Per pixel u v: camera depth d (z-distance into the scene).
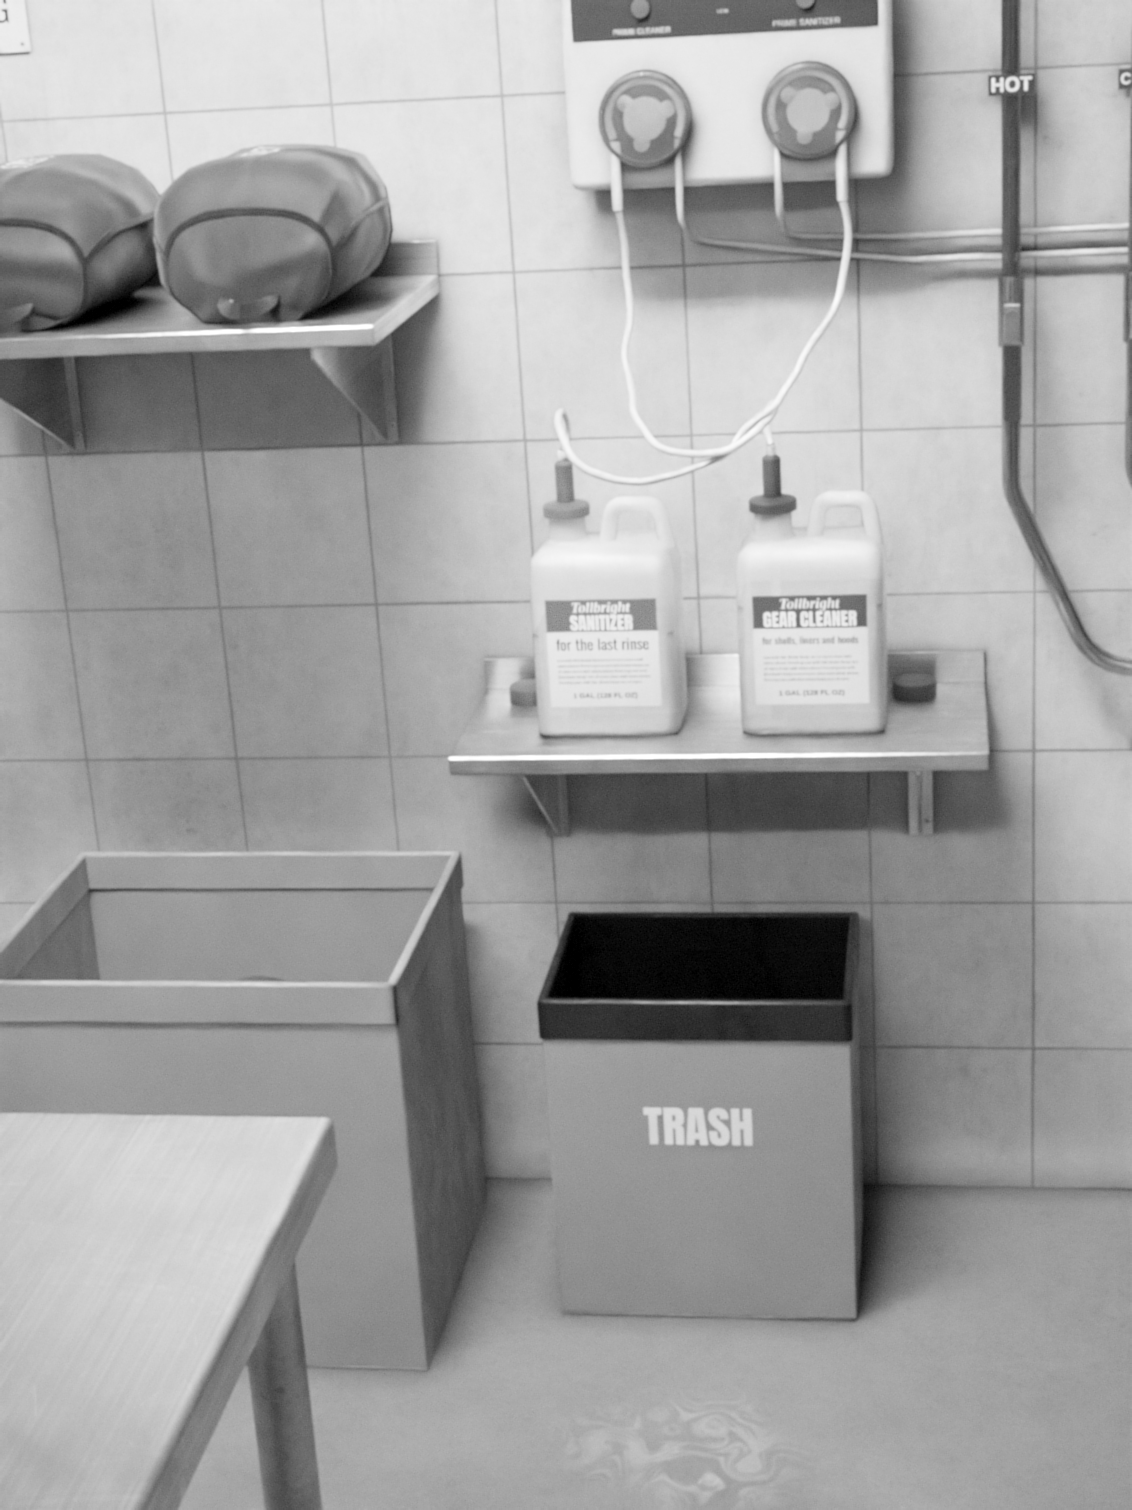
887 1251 3.072
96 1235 1.481
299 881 3.124
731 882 3.114
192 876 3.143
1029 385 2.850
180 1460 1.282
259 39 2.841
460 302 2.912
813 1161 2.861
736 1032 2.816
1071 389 2.845
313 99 2.856
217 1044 2.772
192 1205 1.509
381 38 2.821
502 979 3.206
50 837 3.230
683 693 2.886
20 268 2.643
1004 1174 3.199
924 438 2.888
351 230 2.608
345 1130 2.786
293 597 3.068
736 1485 2.639
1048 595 2.931
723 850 3.101
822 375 2.880
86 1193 1.531
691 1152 2.880
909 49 2.743
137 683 3.138
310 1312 2.876
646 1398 2.802
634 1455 2.701
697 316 2.878
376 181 2.748
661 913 3.062
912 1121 3.192
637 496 2.814
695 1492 2.632
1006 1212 3.144
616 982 3.101
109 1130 1.610
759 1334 2.912
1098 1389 2.766
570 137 2.722
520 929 3.178
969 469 2.893
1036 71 2.732
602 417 2.935
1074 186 2.768
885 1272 3.026
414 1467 2.704
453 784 3.123
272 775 3.154
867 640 2.774
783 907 3.116
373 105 2.848
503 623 3.040
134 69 2.873
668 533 2.817
